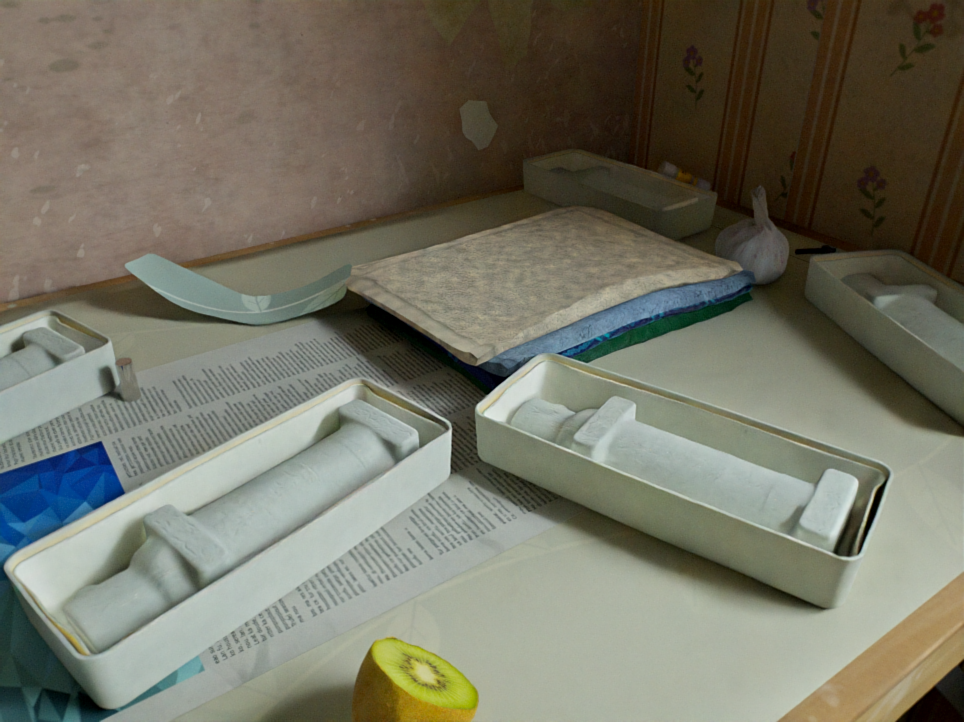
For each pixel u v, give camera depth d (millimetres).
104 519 336
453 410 457
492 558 356
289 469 367
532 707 290
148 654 288
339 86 680
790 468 385
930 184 637
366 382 427
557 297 514
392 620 326
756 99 748
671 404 413
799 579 327
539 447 381
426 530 371
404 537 367
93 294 594
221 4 599
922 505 385
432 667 278
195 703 292
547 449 378
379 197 748
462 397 469
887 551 358
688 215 672
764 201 575
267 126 659
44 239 598
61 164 583
